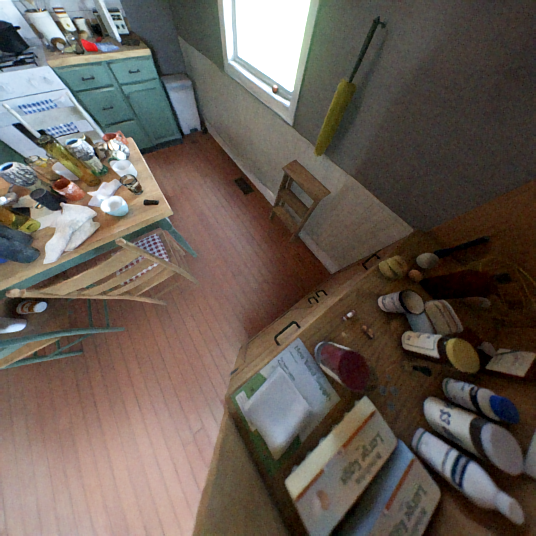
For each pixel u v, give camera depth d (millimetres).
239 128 1657
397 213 806
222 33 1146
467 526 290
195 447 977
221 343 1232
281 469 372
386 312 557
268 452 381
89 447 931
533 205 456
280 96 1064
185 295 1360
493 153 481
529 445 323
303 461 357
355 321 535
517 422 351
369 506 324
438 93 510
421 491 327
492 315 552
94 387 1052
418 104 560
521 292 564
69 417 978
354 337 513
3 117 1196
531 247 497
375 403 443
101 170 870
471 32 410
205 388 1107
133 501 859
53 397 1010
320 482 322
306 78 836
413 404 449
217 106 1808
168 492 886
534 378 404
